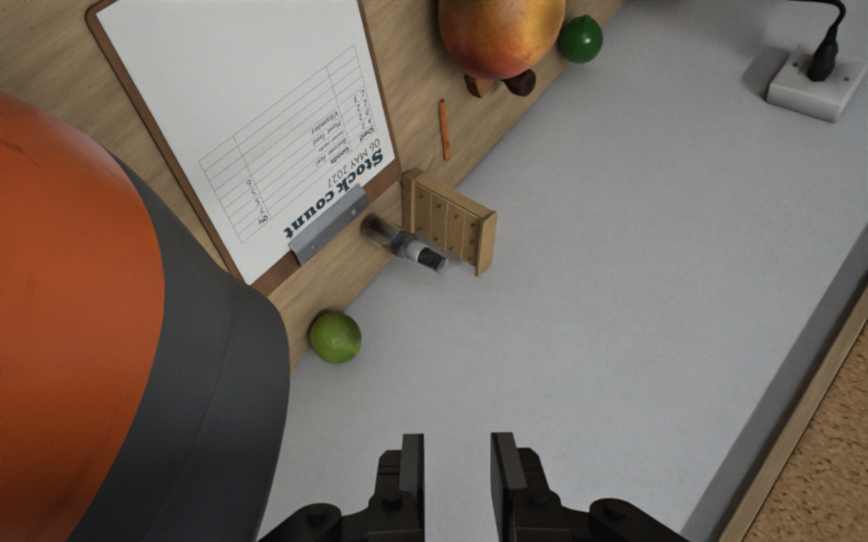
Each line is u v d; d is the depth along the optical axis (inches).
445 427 28.44
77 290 5.27
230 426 6.70
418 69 28.53
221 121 22.01
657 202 32.51
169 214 7.14
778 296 28.62
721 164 32.96
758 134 33.50
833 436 24.53
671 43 38.25
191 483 6.43
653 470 25.79
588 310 30.09
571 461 26.60
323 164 26.44
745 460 25.32
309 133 25.17
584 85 37.83
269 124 23.56
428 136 31.08
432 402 29.19
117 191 6.20
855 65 33.01
